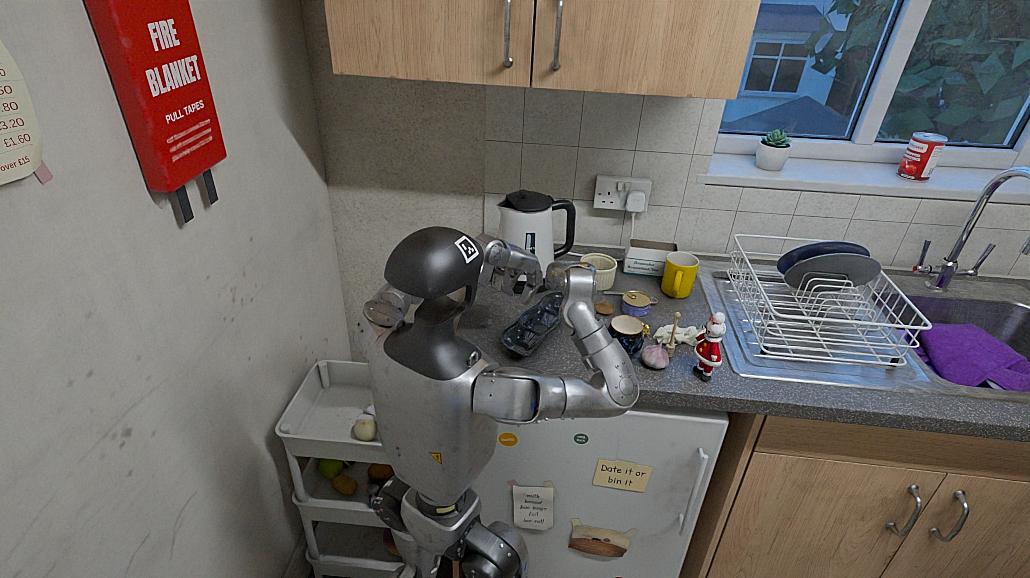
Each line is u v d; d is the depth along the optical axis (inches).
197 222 42.26
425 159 62.56
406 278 29.97
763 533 55.48
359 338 37.64
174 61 36.15
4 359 28.45
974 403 45.84
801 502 52.73
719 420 46.92
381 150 62.48
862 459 49.26
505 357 47.96
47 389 30.97
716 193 61.29
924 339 55.02
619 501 53.14
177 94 36.63
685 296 56.89
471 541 41.88
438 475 36.78
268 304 53.92
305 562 67.06
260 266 51.84
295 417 58.04
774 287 59.89
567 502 53.89
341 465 64.94
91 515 34.86
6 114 27.18
